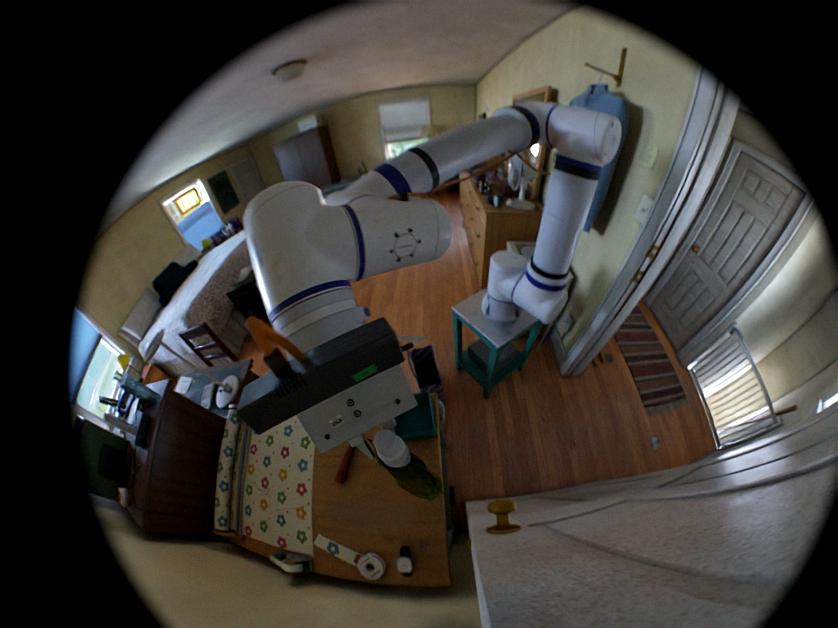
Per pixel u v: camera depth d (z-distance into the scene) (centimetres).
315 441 21.3
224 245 163.7
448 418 139.5
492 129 27.4
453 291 196.4
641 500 31.8
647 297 193.3
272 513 44.7
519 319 101.9
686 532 10.9
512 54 63.8
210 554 25.2
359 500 49.8
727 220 68.3
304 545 41.6
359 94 169.0
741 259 69.7
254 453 53.2
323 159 258.3
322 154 248.0
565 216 46.4
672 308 162.2
